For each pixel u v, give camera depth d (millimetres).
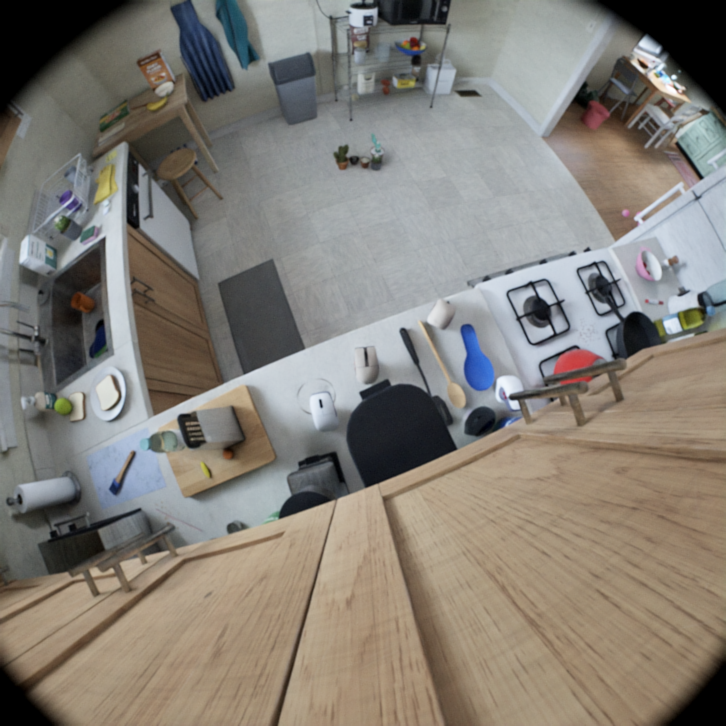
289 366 833
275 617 129
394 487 312
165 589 215
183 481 776
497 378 832
